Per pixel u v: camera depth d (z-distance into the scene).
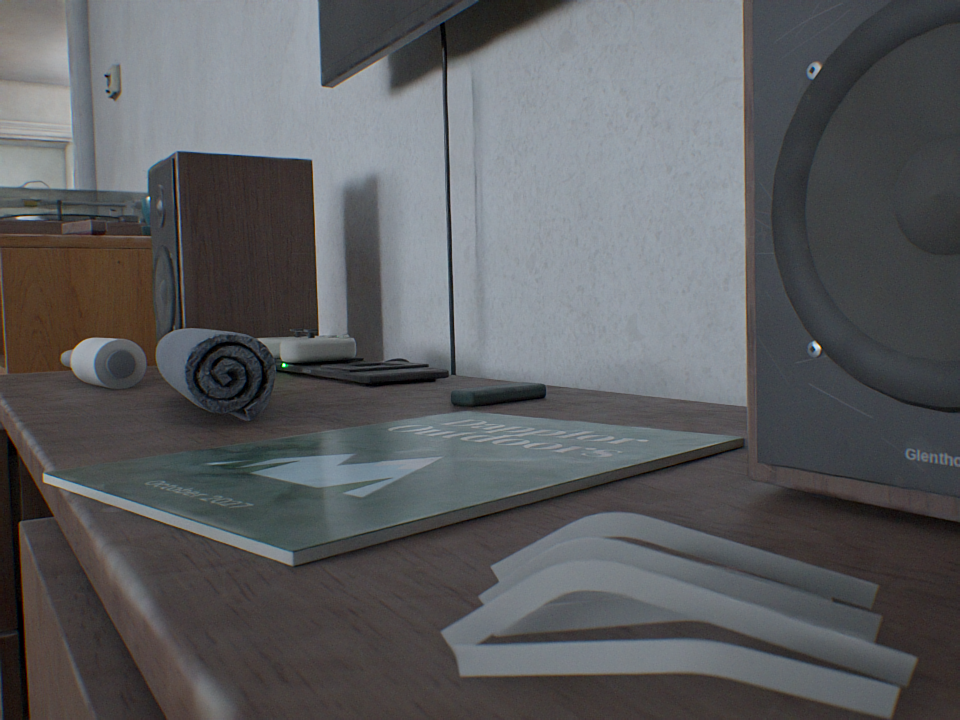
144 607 0.234
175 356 0.622
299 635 0.207
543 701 0.169
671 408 0.620
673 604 0.175
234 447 0.464
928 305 0.273
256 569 0.261
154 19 2.515
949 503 0.276
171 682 0.204
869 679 0.175
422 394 0.767
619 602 0.188
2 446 0.818
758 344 0.333
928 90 0.269
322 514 0.307
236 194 1.178
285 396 0.783
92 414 0.682
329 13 1.170
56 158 9.724
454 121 1.100
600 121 0.860
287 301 1.219
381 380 0.858
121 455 0.479
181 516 0.311
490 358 1.057
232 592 0.240
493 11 1.012
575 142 0.895
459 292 1.112
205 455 0.440
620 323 0.850
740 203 0.715
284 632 0.209
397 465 0.398
